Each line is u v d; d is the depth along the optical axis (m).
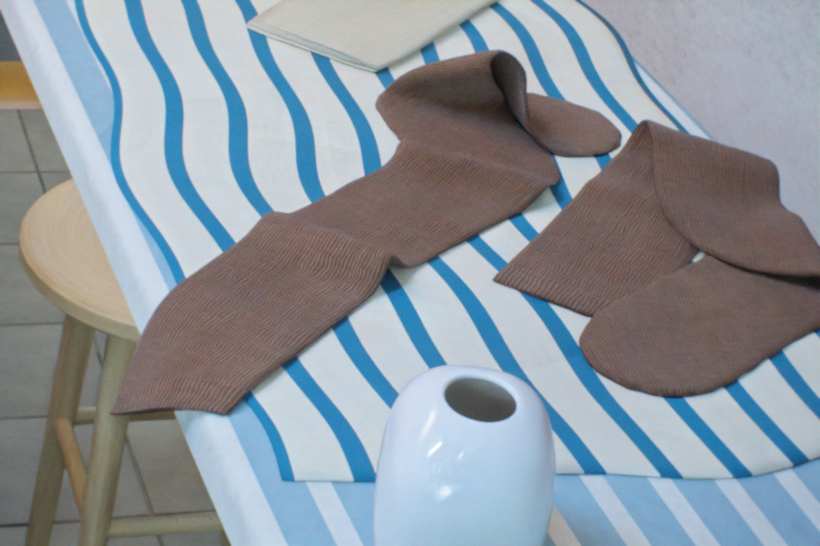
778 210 1.123
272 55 1.216
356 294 0.983
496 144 1.150
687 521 0.868
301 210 1.048
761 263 1.063
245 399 0.896
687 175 1.132
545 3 1.352
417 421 0.768
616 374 0.956
